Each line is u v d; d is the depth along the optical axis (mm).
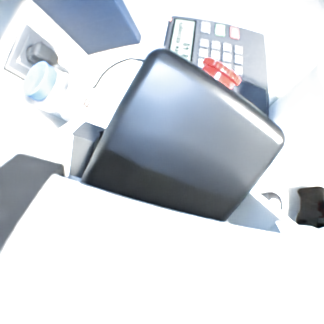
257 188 267
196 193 54
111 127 51
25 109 254
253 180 51
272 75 282
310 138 210
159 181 54
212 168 51
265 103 227
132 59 358
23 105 249
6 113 220
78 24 295
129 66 360
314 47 263
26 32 208
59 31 297
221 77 78
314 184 241
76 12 263
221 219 57
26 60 220
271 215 61
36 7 228
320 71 129
